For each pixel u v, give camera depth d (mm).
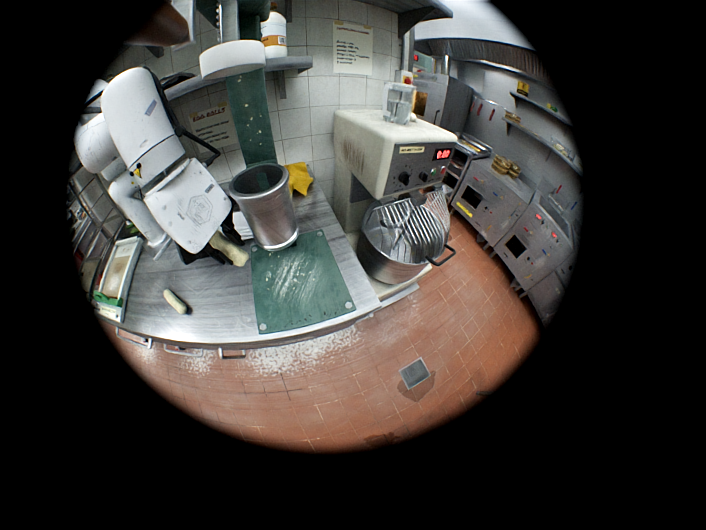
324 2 346
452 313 858
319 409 424
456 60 1281
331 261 421
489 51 738
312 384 586
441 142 449
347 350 786
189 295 316
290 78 571
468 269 1133
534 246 601
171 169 147
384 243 886
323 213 585
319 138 809
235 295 344
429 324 842
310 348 804
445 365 537
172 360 460
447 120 1518
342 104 722
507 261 900
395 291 758
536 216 598
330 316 306
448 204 1740
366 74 637
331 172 973
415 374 557
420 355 667
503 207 967
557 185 507
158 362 368
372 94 722
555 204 532
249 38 134
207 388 394
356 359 728
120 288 207
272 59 324
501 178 990
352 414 379
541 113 498
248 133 229
